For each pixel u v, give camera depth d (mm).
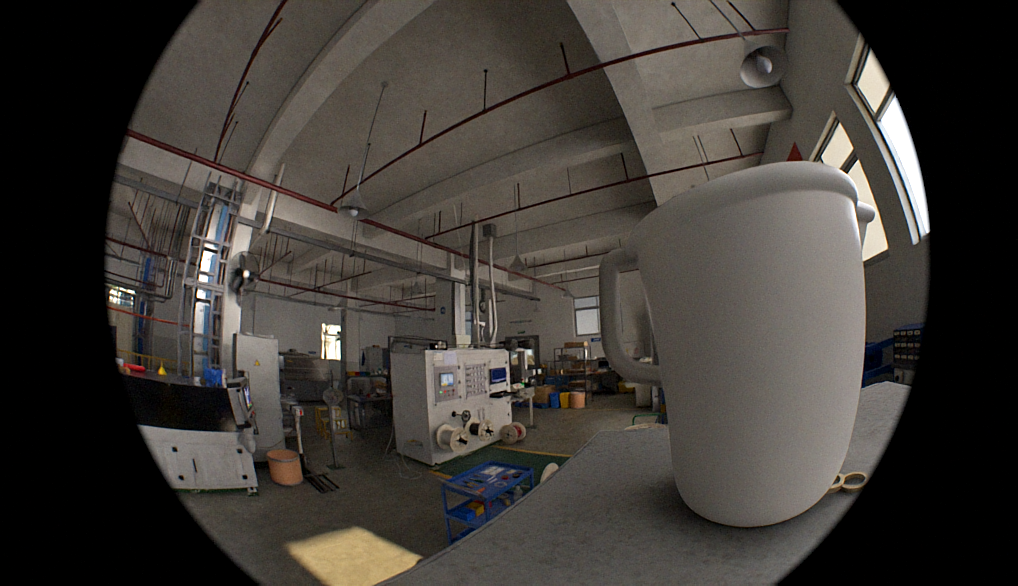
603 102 3387
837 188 88
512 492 2291
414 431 4099
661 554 97
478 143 4200
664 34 2242
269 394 2937
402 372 4451
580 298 11783
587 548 118
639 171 4991
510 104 3443
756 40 1954
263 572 755
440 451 4004
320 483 2550
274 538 1223
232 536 938
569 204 6297
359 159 4217
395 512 2332
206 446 1536
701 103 3056
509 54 2665
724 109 2880
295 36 1862
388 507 2414
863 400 156
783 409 90
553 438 5348
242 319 9160
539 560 111
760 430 96
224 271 3166
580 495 192
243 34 1531
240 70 1932
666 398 167
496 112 3576
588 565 102
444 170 4832
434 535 1995
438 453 3958
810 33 1286
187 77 1563
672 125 3236
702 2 1741
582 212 6700
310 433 4415
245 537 1028
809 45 1409
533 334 12329
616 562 100
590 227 6765
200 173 3005
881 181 1100
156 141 1535
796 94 2122
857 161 1476
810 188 93
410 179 4999
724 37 1564
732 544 82
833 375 80
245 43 1645
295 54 2075
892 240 1073
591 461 265
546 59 2742
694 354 135
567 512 166
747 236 111
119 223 3180
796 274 95
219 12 1126
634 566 93
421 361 4274
